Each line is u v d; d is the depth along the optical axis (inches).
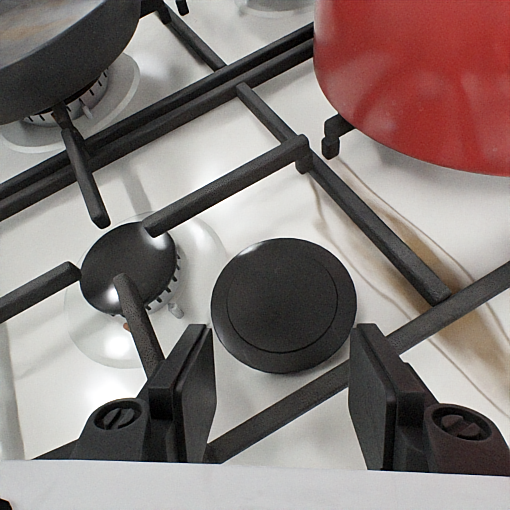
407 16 4.72
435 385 5.99
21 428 7.10
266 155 7.07
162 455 2.79
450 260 6.99
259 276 7.31
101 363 7.42
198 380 3.62
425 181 7.99
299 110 9.96
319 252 7.36
